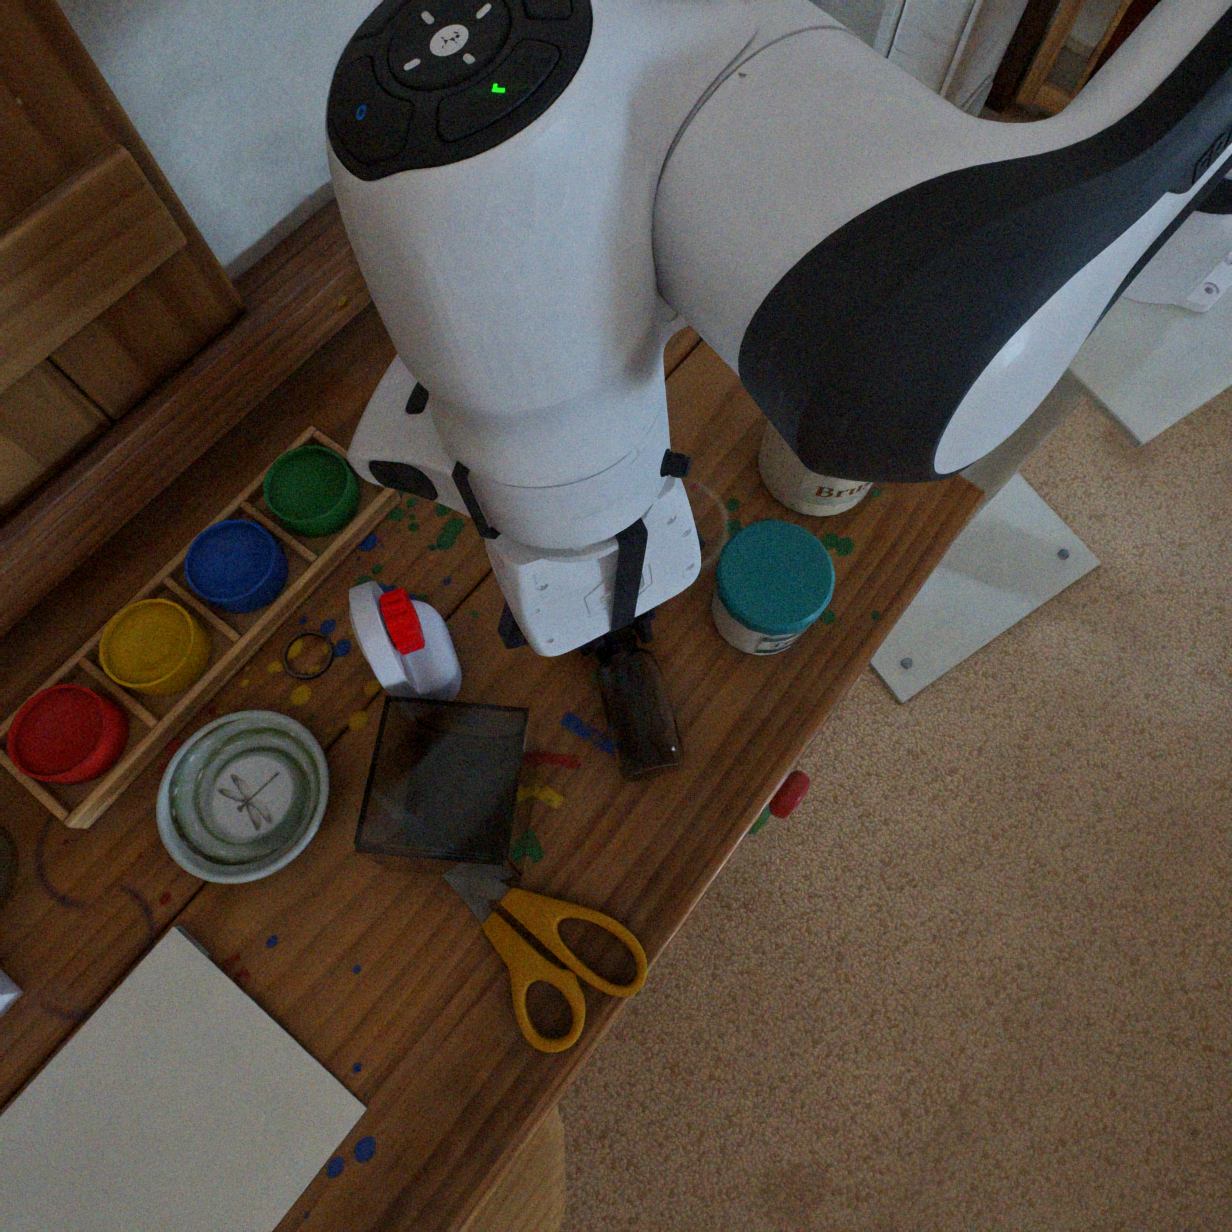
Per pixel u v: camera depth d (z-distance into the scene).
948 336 0.205
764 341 0.234
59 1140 0.432
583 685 0.527
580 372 0.251
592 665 0.532
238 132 0.468
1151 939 1.318
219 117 0.454
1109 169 0.206
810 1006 1.279
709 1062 1.251
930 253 0.199
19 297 0.384
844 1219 1.185
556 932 0.466
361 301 0.556
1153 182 0.212
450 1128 0.443
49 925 0.475
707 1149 1.212
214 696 0.522
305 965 0.469
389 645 0.436
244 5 0.428
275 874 0.486
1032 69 1.806
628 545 0.363
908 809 1.382
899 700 1.437
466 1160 0.438
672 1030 1.265
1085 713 1.442
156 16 0.398
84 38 0.379
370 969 0.469
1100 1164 1.212
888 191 0.210
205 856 0.475
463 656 0.533
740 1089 1.239
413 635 0.442
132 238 0.411
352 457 0.345
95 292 0.413
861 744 1.419
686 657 0.534
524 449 0.283
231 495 0.570
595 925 0.478
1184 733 1.433
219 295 0.486
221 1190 0.429
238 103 0.458
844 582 0.553
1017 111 1.934
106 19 0.381
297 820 0.486
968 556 1.529
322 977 0.467
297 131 0.498
